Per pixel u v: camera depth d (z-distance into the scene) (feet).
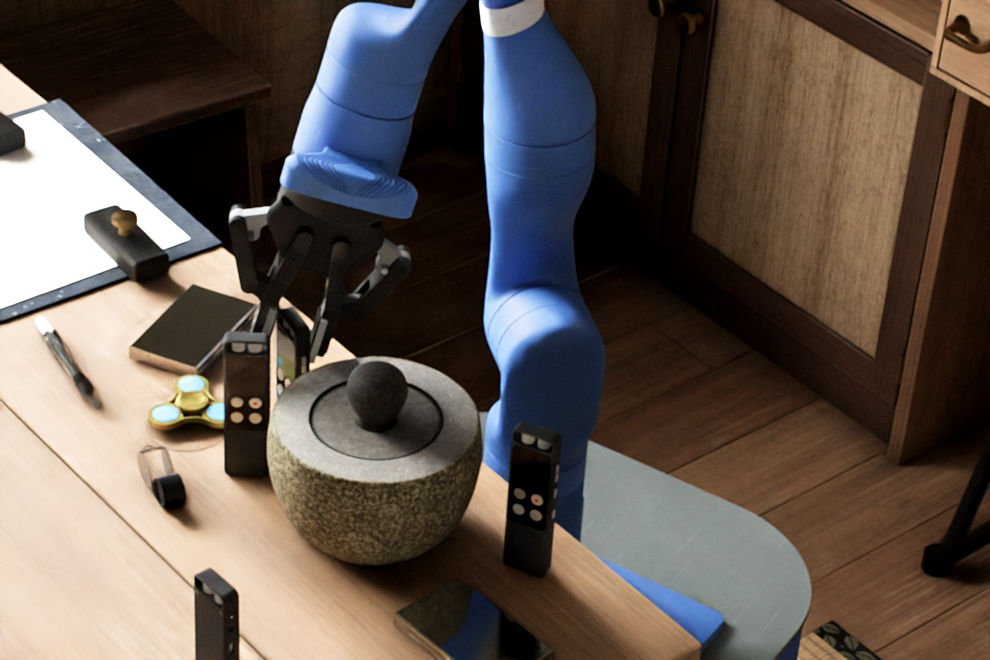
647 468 8.357
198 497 6.022
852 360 10.032
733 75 10.040
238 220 5.778
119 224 6.712
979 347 9.968
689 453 10.023
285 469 5.697
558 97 6.688
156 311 6.618
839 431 10.187
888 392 9.925
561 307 7.155
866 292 9.856
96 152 7.204
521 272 7.221
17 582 5.753
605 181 10.917
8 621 5.649
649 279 10.985
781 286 10.251
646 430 10.128
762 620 7.790
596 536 8.067
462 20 11.361
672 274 10.869
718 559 8.008
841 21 9.424
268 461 5.799
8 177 7.070
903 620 9.300
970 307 9.770
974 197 9.391
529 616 5.745
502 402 7.220
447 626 5.641
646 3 10.314
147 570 5.806
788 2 9.616
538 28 6.655
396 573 5.839
